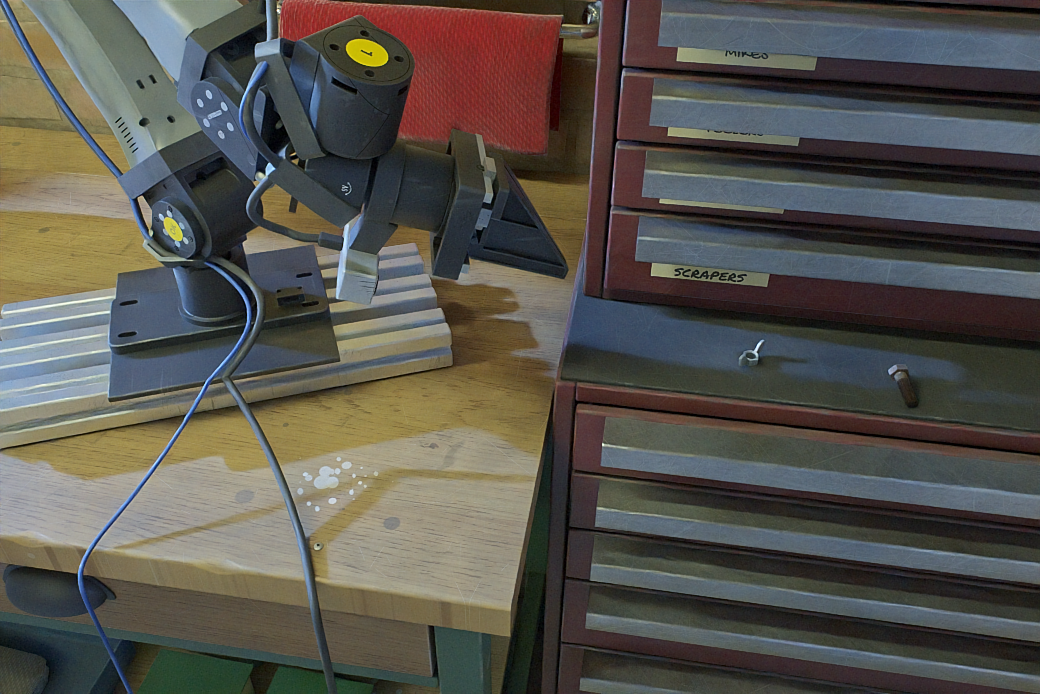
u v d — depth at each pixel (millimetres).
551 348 858
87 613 801
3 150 1167
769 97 655
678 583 806
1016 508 687
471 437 763
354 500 708
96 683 1293
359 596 651
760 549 811
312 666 799
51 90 694
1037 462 702
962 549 732
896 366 736
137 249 986
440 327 814
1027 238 715
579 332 793
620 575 812
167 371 754
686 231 738
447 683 781
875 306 775
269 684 1358
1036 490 682
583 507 814
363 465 737
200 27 598
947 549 732
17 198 1071
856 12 621
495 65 987
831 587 792
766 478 709
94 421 755
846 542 739
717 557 816
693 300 818
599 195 767
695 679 925
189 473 728
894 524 752
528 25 964
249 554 666
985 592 789
